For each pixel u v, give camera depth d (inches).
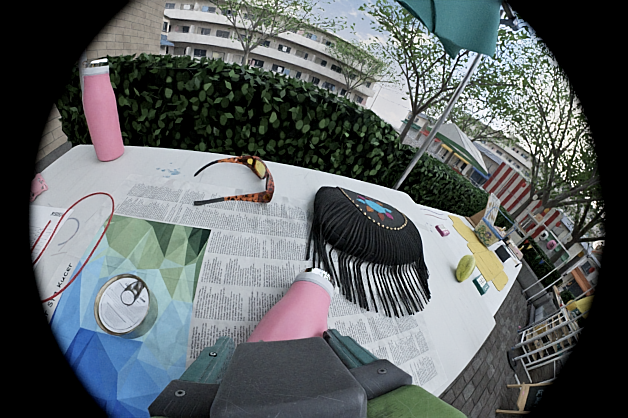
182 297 6.39
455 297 13.19
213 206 10.93
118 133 8.94
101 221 6.29
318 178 19.18
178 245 8.01
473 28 8.14
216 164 14.41
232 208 11.48
